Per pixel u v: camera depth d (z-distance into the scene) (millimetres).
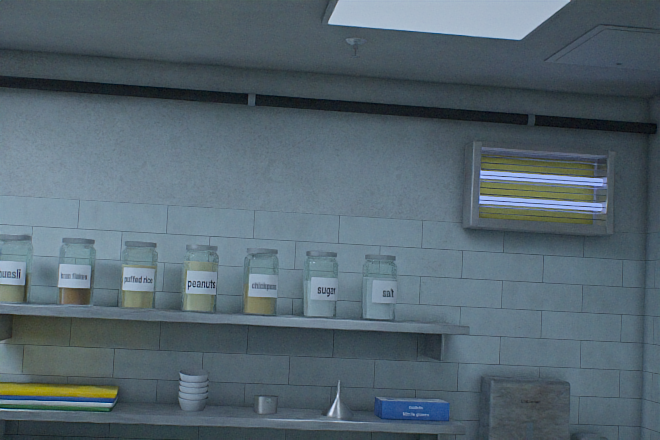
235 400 3432
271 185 3498
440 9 2633
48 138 3415
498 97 3622
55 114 3423
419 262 3544
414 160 3567
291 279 3484
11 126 3402
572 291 3606
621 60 3117
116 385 3386
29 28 3112
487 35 2867
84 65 3447
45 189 3402
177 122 3473
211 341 3435
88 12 2893
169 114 3471
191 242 3450
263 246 3480
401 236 3543
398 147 3564
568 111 3651
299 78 3536
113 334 3396
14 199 3387
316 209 3512
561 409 3435
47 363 3363
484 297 3565
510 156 3596
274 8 2756
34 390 3104
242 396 3436
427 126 3582
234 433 3424
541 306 3588
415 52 3171
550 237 3610
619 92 3608
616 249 3638
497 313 3567
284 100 3454
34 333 3365
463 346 3543
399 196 3552
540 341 3579
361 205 3533
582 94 3662
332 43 3110
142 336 3408
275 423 3143
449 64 3310
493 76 3453
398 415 3281
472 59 3225
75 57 3445
